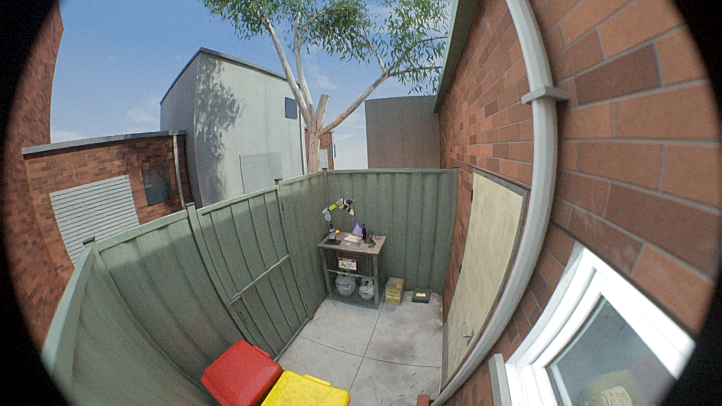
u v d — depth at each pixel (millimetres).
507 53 503
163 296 560
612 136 134
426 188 2248
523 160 566
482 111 1018
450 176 2105
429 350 1551
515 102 561
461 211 1830
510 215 685
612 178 146
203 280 879
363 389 1145
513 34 400
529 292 423
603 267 163
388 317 2173
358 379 1268
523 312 419
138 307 377
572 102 237
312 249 2331
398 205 2394
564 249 295
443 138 3428
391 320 2114
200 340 700
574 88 214
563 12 133
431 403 897
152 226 575
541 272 384
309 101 3352
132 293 370
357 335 1890
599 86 134
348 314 2264
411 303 2397
